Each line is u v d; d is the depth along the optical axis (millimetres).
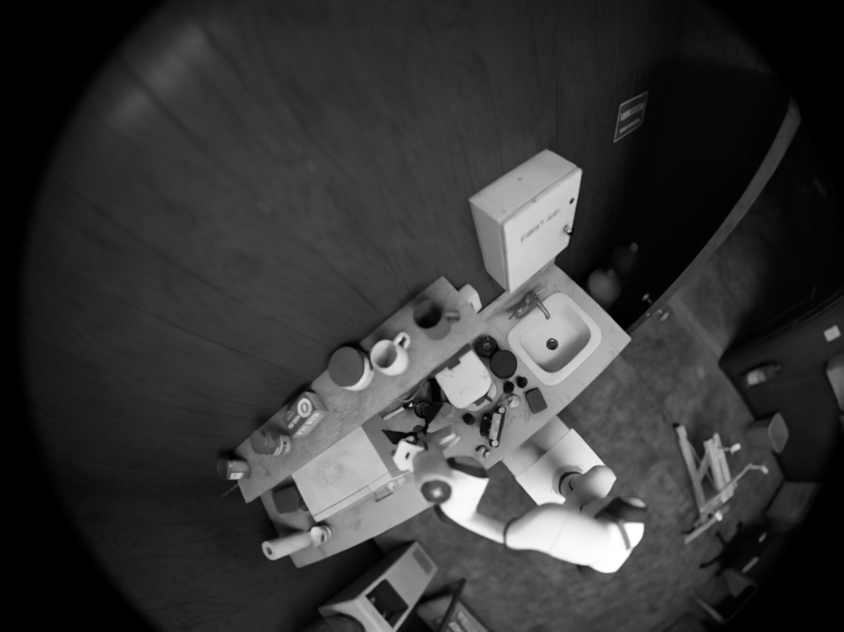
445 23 280
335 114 333
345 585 1173
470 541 1627
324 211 456
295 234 452
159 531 531
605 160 889
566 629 1056
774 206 1577
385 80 328
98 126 98
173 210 268
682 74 588
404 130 421
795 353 676
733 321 1542
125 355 322
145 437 467
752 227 1674
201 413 585
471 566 1537
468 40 322
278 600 749
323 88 289
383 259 646
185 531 658
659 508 1291
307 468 991
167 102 160
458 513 546
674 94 717
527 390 1131
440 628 893
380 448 1001
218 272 394
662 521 1234
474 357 973
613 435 1642
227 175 297
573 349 1250
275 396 761
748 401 1224
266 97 251
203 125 221
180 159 229
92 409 286
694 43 396
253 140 287
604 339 1106
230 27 141
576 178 618
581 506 623
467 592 1441
